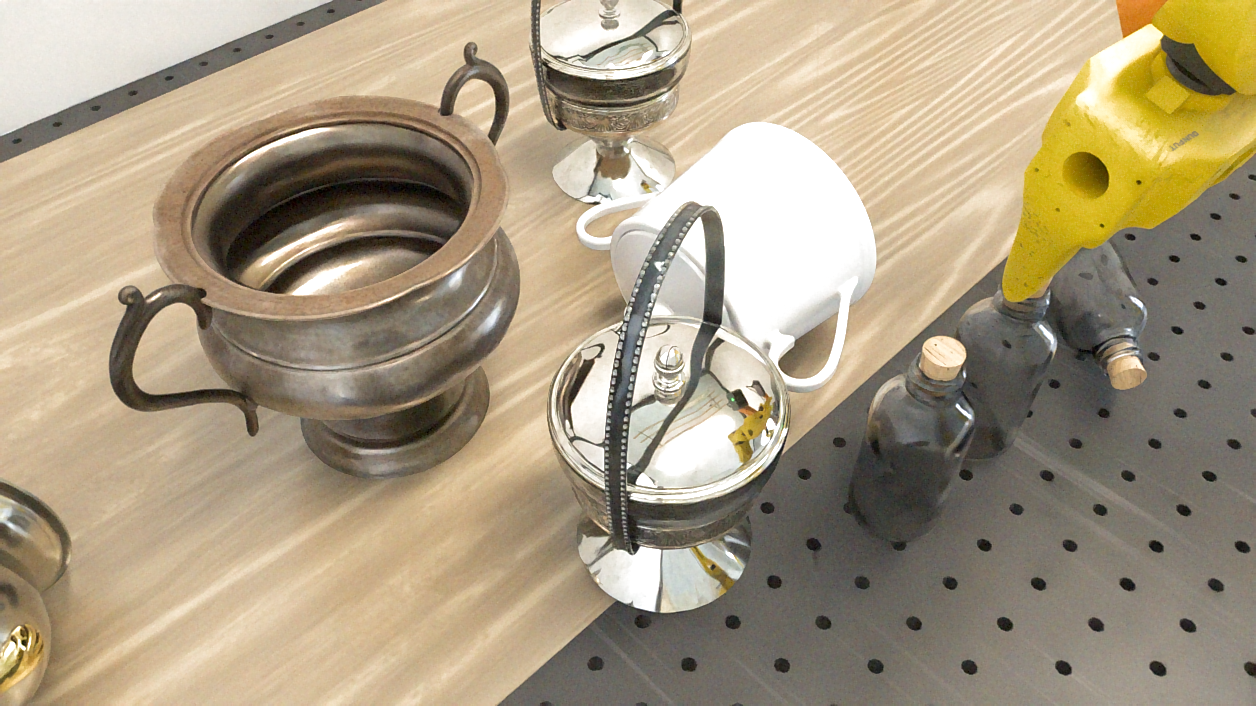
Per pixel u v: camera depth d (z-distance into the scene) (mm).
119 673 374
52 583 385
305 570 403
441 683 370
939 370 345
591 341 364
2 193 574
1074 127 278
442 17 708
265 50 681
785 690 368
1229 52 243
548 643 381
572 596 394
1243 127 274
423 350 365
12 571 336
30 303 511
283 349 358
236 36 690
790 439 447
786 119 618
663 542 348
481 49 678
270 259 436
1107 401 462
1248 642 380
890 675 372
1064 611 389
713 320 377
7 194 573
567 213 557
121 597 396
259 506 425
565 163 577
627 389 287
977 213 554
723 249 344
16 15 585
